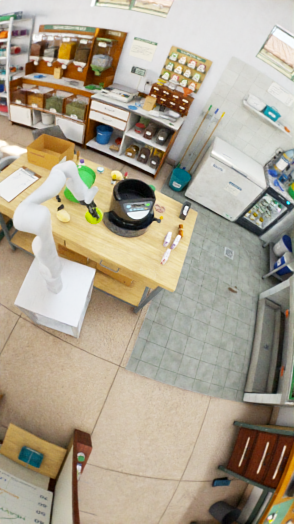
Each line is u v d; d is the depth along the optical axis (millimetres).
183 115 2407
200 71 1906
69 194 1236
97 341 1752
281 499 598
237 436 1499
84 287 1249
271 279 2790
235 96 2059
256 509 852
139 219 1236
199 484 1247
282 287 2182
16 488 539
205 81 2041
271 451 1050
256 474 974
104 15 1470
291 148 2285
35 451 941
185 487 1210
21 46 1882
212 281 2432
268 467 949
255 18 1078
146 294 1910
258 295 2565
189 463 1371
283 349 2271
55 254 800
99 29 1571
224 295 2393
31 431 1178
